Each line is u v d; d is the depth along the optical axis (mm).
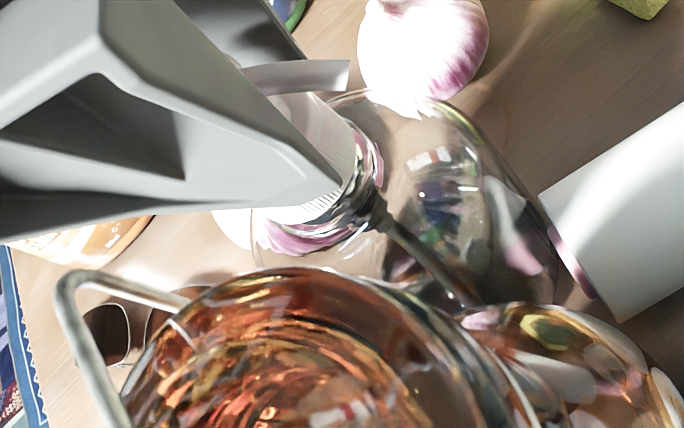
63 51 67
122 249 364
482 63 289
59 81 69
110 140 100
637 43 254
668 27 249
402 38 262
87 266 363
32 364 1556
